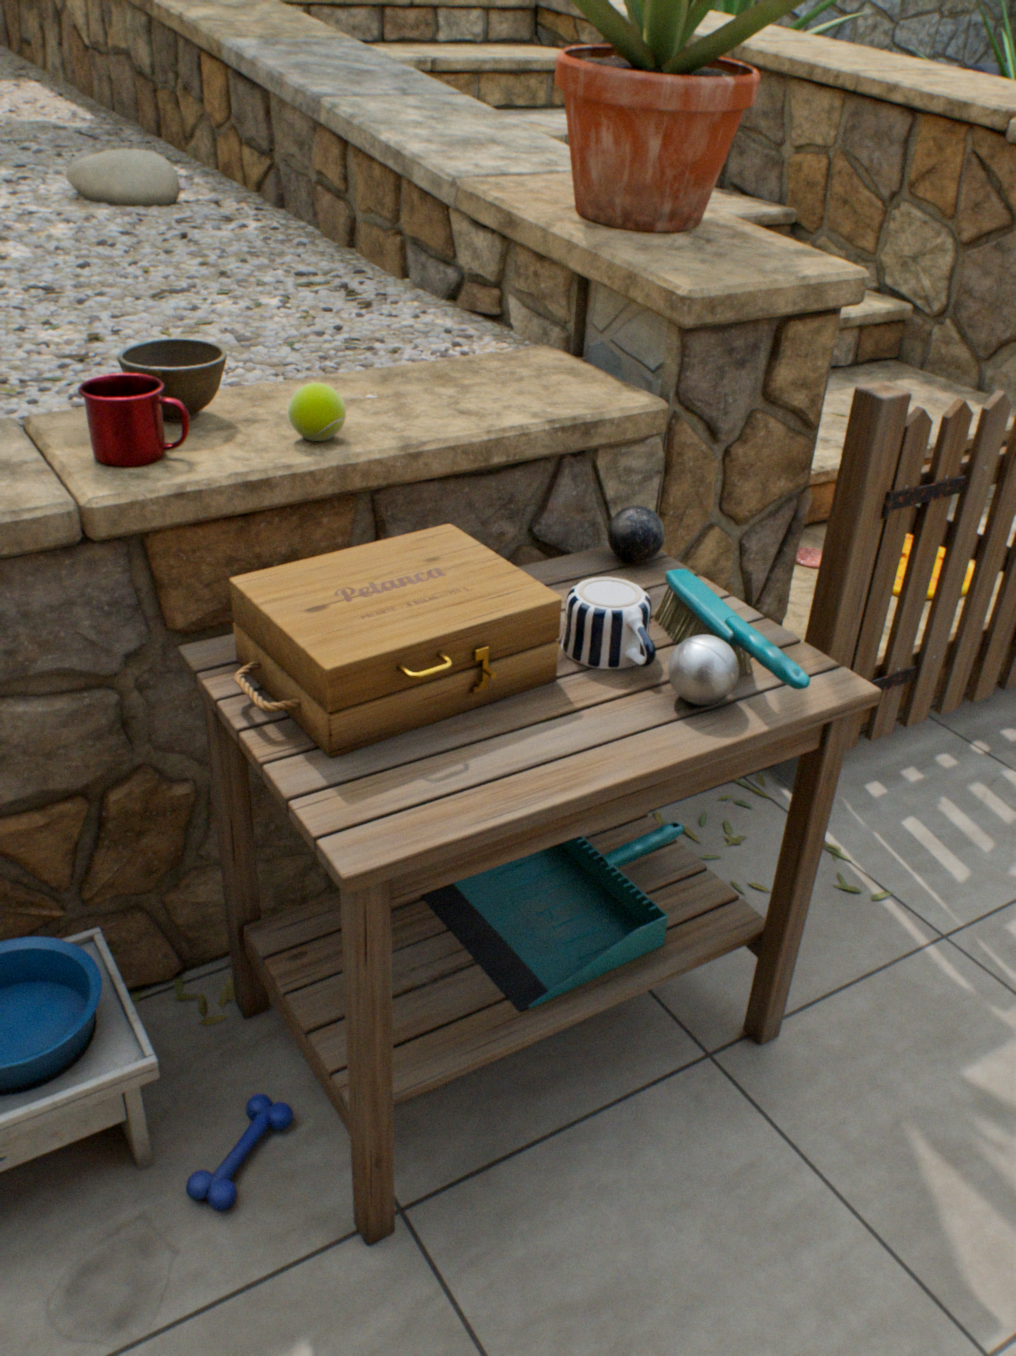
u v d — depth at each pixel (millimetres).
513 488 1518
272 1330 1217
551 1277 1279
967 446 2741
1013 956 1726
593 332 1784
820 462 2538
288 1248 1294
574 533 1607
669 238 1707
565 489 1566
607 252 1629
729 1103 1483
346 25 3914
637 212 1702
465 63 3671
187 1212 1326
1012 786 2086
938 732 2224
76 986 1368
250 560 1367
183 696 1421
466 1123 1441
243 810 1397
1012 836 1965
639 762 1153
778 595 1905
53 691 1331
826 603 1875
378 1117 1198
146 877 1503
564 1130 1439
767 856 1895
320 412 1343
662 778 1156
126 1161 1377
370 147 2132
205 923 1600
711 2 1623
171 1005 1580
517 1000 1386
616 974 1430
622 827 1672
